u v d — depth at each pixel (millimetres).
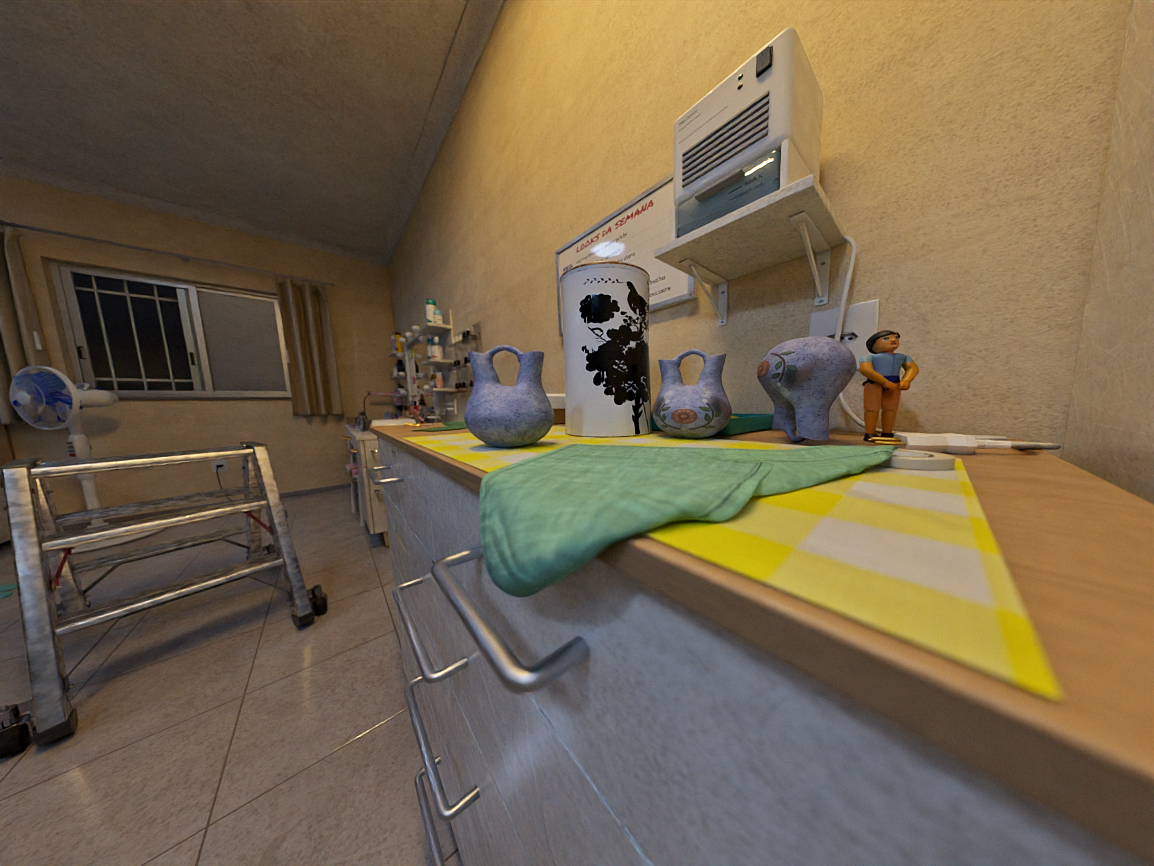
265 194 1865
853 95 390
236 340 2233
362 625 972
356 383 2639
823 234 386
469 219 1315
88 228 1773
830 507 121
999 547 89
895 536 95
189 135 1455
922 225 358
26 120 1366
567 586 150
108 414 1855
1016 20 299
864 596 67
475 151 1208
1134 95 231
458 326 1546
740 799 90
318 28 1052
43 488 808
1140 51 229
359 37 1080
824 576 74
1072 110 283
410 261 2128
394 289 2622
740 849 92
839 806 71
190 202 1925
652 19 587
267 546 1334
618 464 208
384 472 647
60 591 918
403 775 576
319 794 550
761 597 69
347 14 1016
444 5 997
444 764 456
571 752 166
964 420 349
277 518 996
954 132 334
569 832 174
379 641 905
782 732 79
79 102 1290
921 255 361
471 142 1226
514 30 930
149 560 1416
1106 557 83
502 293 1157
